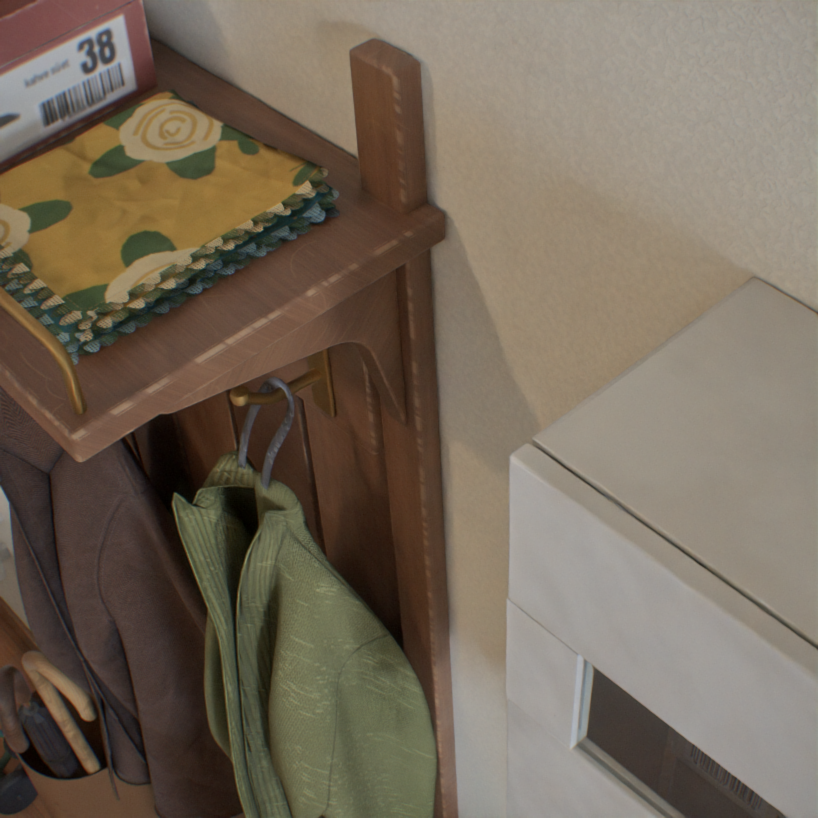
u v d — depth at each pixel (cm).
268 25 87.6
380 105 79.0
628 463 58.6
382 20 78.2
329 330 86.2
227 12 90.5
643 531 56.0
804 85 57.9
